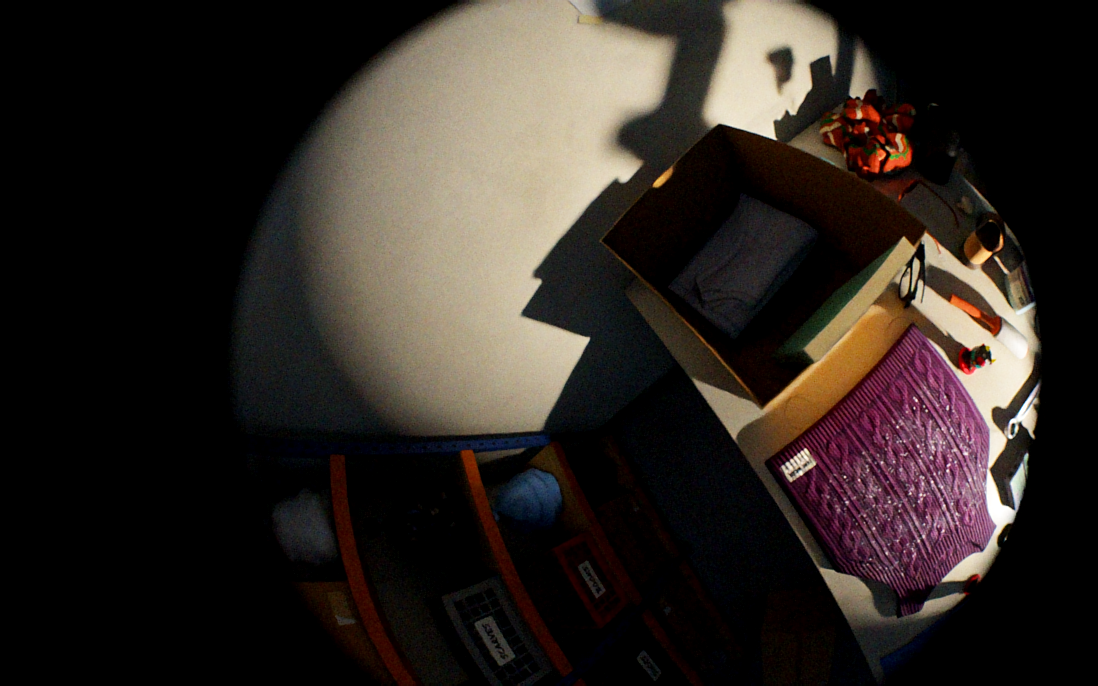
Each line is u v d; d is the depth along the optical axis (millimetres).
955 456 206
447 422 723
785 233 370
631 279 669
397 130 154
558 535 1026
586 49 181
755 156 336
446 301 423
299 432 326
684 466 1360
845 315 195
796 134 440
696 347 532
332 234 188
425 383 546
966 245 182
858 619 236
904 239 155
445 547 552
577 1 99
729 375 487
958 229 206
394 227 259
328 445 377
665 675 562
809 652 519
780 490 400
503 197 335
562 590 945
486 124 224
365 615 198
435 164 230
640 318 847
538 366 766
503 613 533
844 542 302
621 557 988
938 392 247
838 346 377
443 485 667
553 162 327
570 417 1227
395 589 477
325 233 177
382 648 164
